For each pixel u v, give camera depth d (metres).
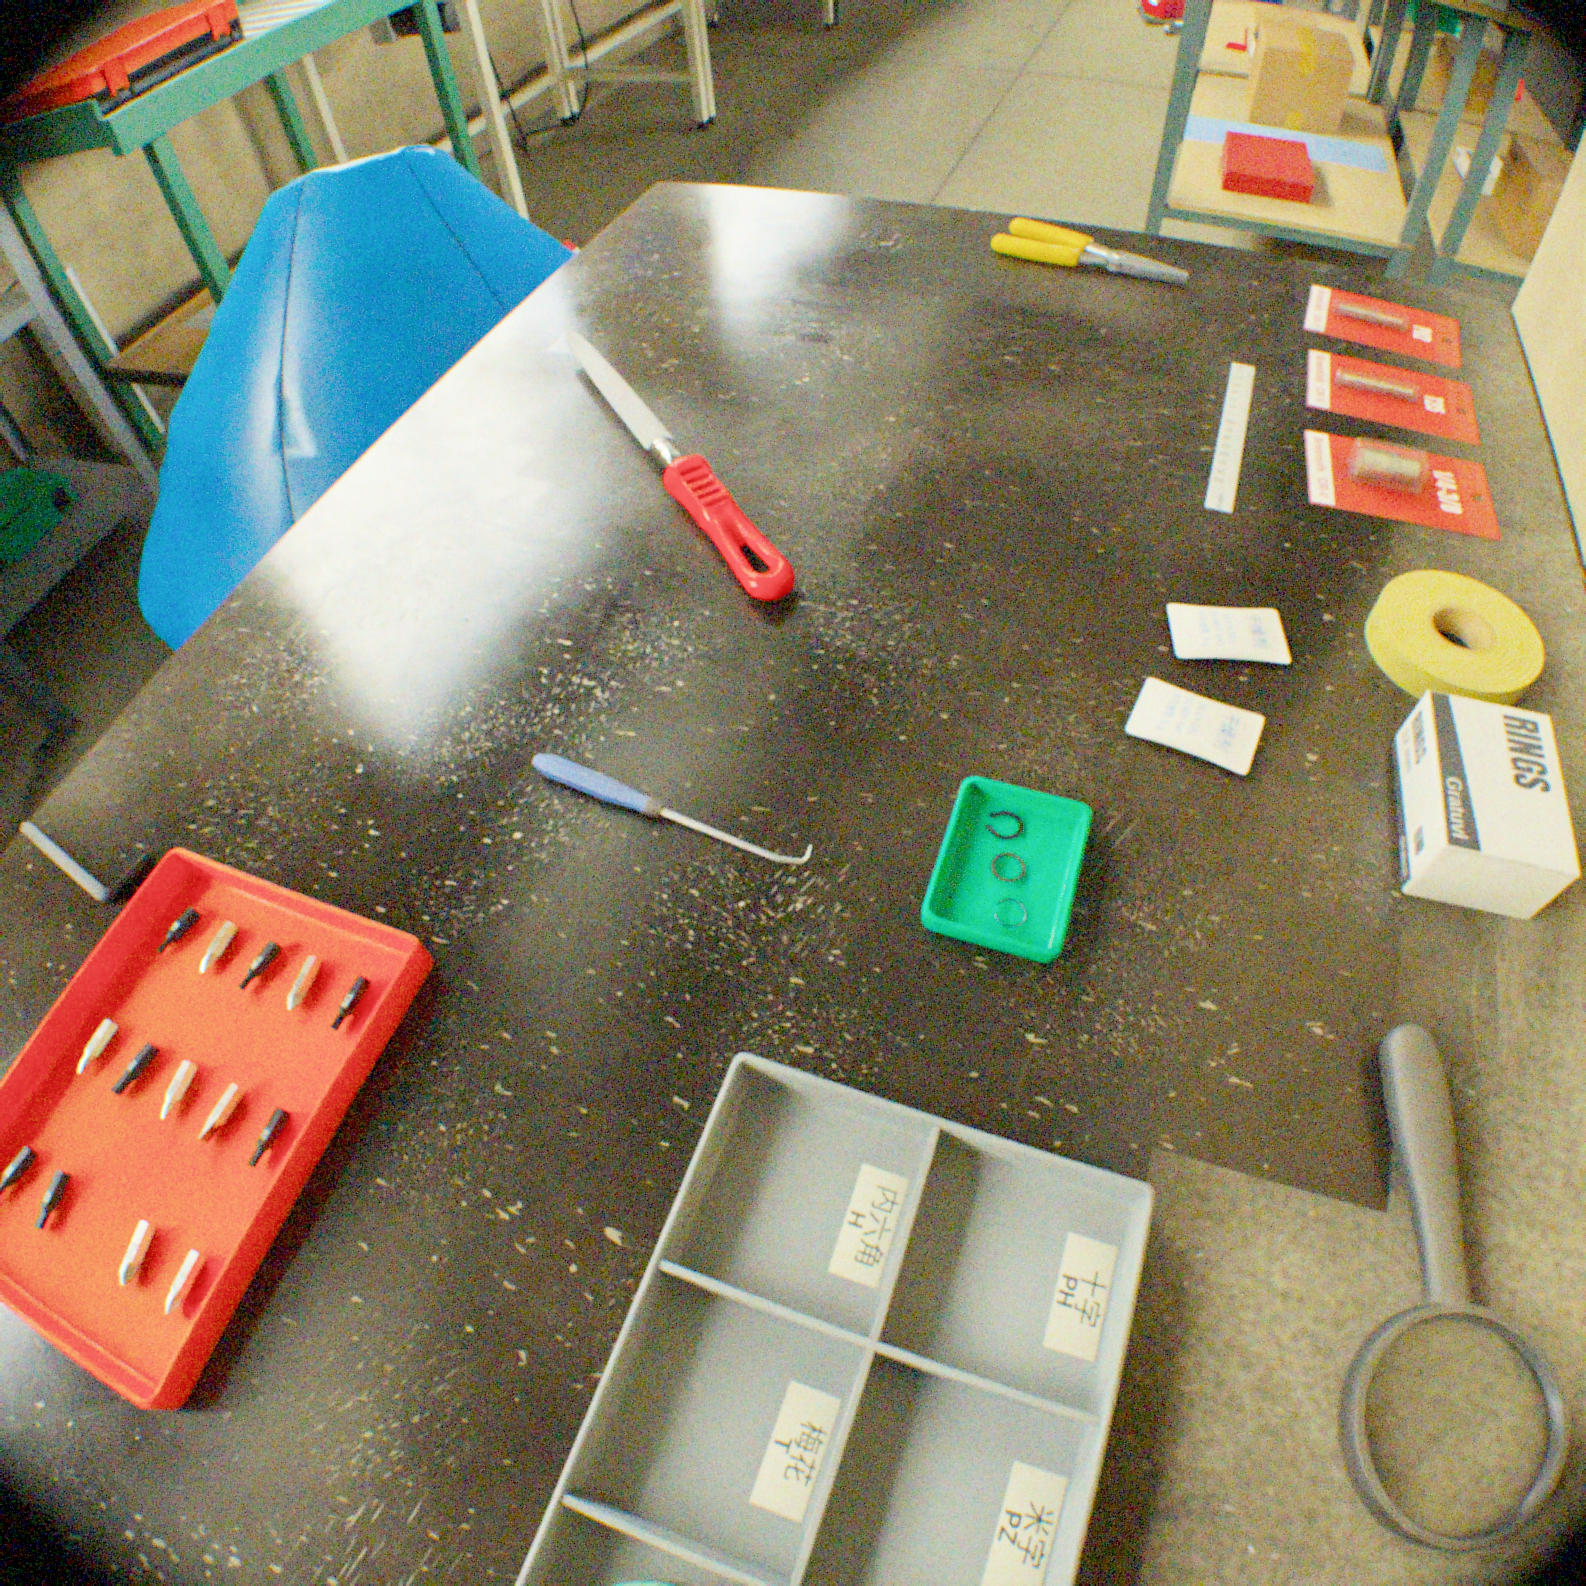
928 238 0.778
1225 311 0.692
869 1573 0.268
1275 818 0.425
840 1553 0.271
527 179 2.912
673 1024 0.381
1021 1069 0.364
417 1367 0.310
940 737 0.461
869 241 0.778
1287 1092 0.352
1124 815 0.430
